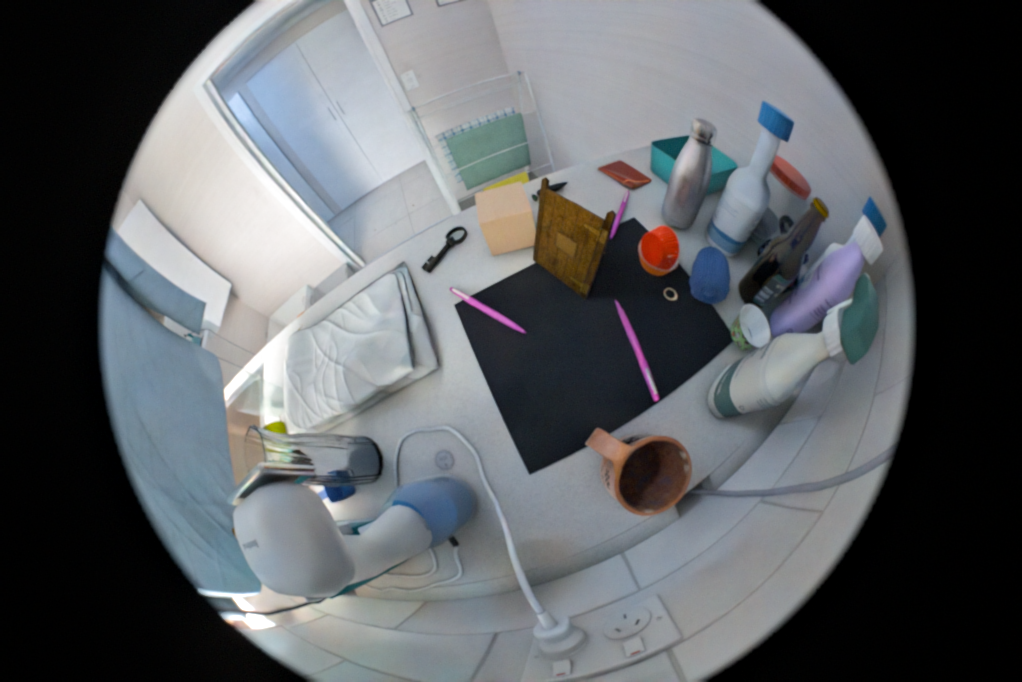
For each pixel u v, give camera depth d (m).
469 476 0.300
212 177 0.557
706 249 0.308
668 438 0.194
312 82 1.066
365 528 0.191
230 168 0.625
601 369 0.321
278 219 1.108
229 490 0.165
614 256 0.385
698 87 0.299
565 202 0.291
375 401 0.363
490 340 0.371
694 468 0.238
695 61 0.240
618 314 0.346
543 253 0.382
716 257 0.290
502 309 0.387
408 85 0.885
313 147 1.644
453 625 0.142
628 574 0.158
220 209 0.745
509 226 0.377
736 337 0.275
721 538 0.120
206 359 0.231
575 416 0.304
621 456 0.200
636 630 0.064
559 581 0.205
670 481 0.205
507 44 0.786
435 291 0.433
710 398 0.259
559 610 0.140
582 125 0.852
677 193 0.322
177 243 0.537
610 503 0.250
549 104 0.941
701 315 0.314
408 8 0.454
